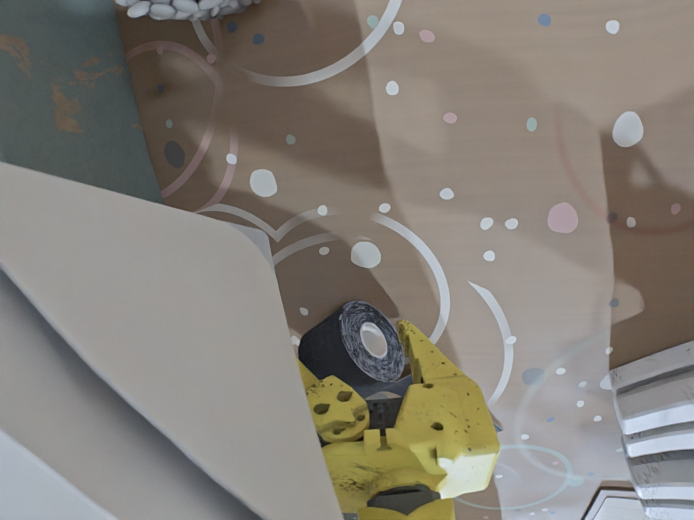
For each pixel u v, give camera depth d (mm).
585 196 157
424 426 121
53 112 143
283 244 214
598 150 145
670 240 151
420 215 185
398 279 205
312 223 203
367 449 114
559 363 202
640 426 160
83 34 153
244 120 185
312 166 188
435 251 192
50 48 138
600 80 131
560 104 142
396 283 207
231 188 206
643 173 142
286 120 180
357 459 117
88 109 162
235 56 170
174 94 188
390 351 203
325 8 149
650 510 189
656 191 143
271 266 127
